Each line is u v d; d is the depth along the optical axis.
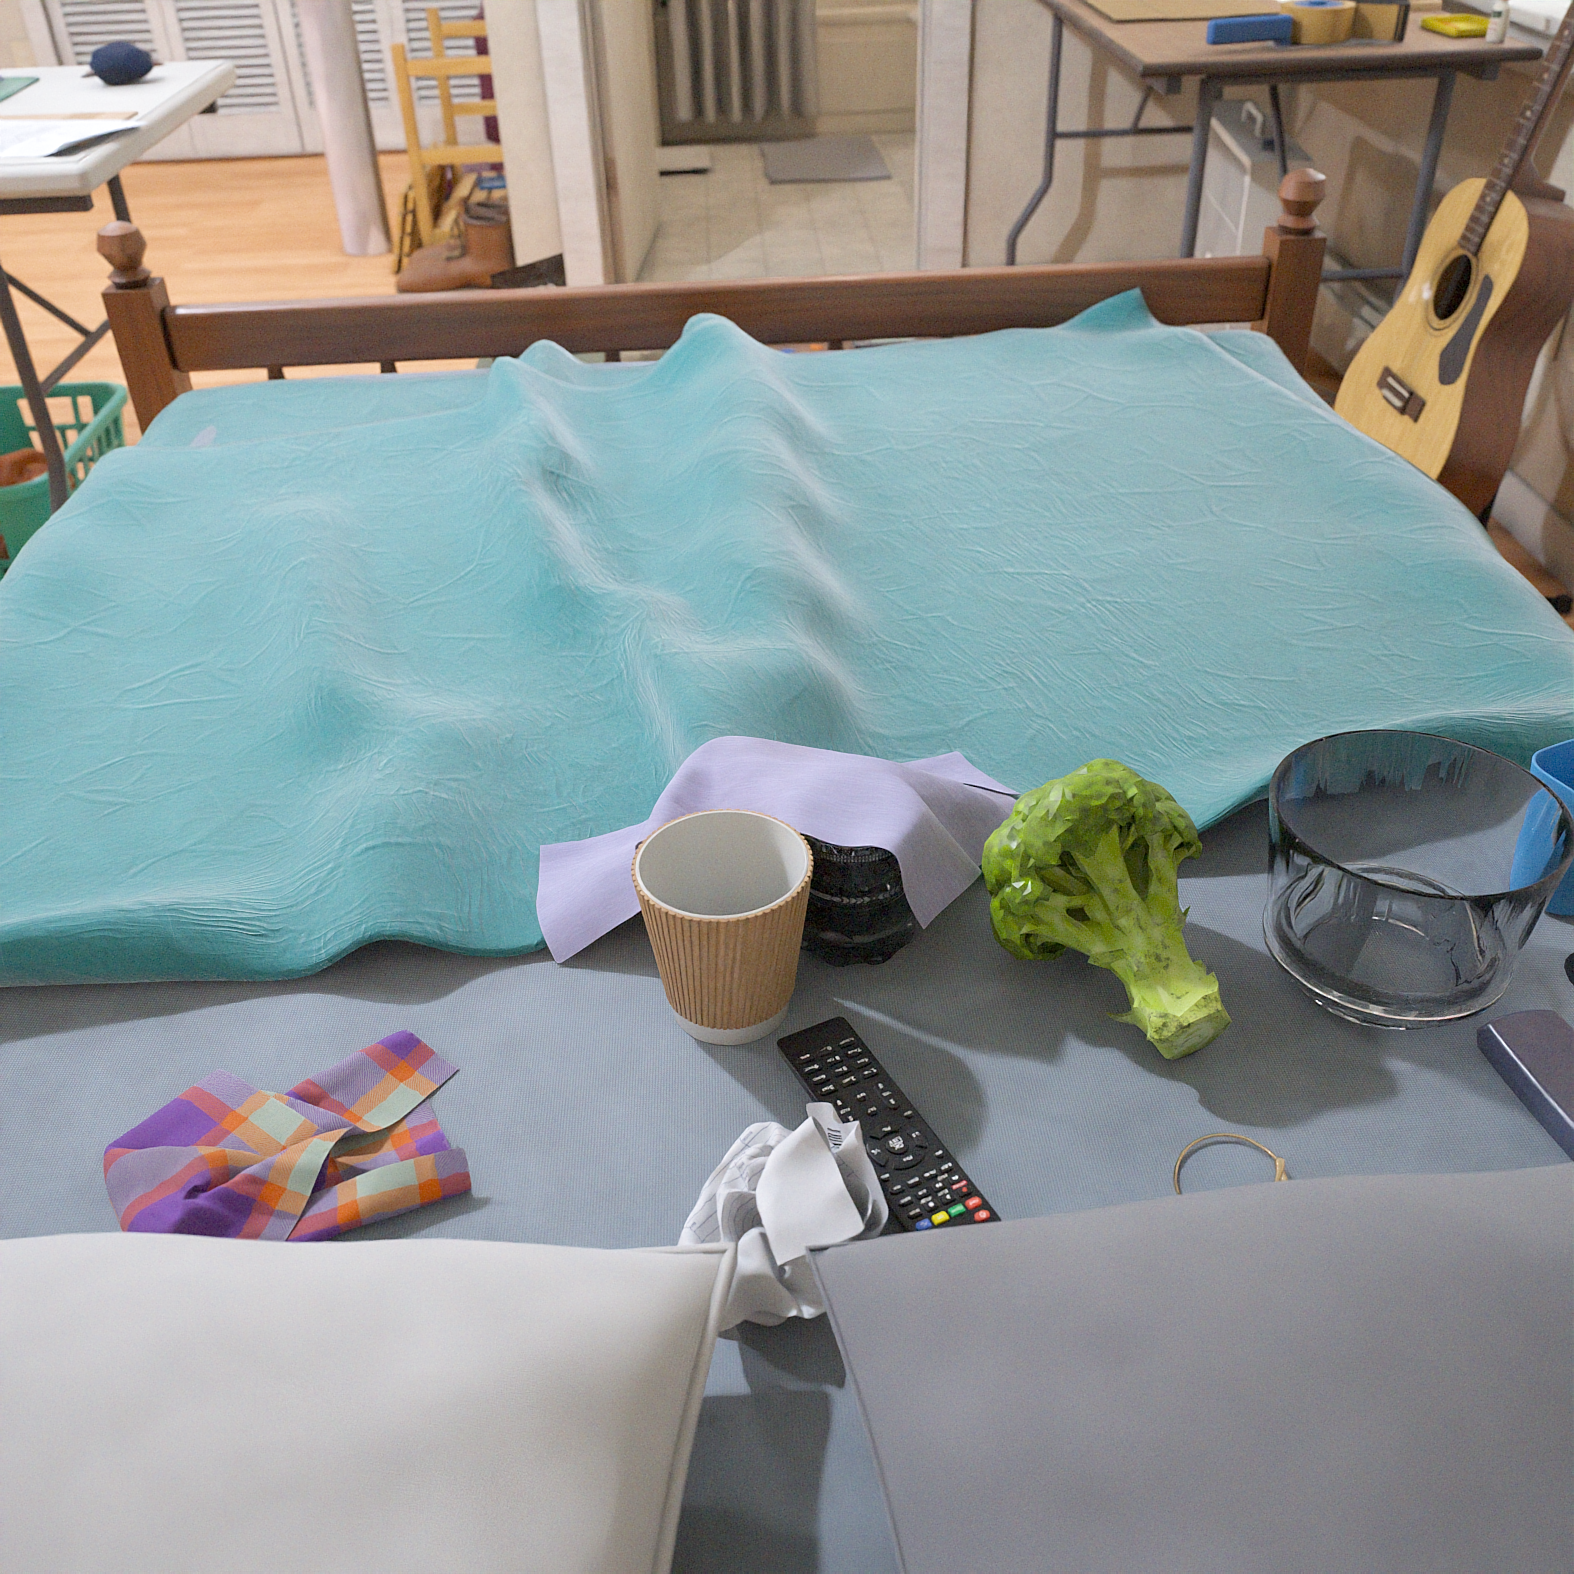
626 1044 0.891
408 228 3.966
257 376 3.407
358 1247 0.642
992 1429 0.566
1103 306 1.911
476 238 3.736
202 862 1.038
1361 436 1.586
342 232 4.187
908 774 0.991
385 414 1.752
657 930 0.841
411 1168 0.796
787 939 0.847
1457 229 2.198
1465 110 2.662
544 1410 0.574
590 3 3.384
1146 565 1.363
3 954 0.910
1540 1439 0.521
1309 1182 0.648
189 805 1.098
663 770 1.094
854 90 5.206
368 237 4.174
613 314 1.897
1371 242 3.075
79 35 5.012
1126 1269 0.600
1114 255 3.635
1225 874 1.006
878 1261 0.663
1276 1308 0.569
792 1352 0.719
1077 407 1.682
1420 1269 0.580
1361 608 1.283
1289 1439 0.526
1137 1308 0.582
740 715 1.062
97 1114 0.857
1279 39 2.270
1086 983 0.924
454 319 1.890
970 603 1.315
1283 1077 0.853
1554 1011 0.856
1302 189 1.843
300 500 1.526
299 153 5.241
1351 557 1.358
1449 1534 0.495
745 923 0.816
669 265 4.028
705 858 0.905
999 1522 0.542
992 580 1.350
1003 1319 0.603
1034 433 1.624
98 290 4.003
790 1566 0.635
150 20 4.984
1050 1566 0.521
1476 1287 0.571
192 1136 0.828
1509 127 2.517
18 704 1.215
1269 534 1.411
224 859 1.040
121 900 0.995
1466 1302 0.565
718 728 1.040
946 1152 0.794
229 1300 0.594
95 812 1.096
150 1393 0.553
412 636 1.297
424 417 1.715
